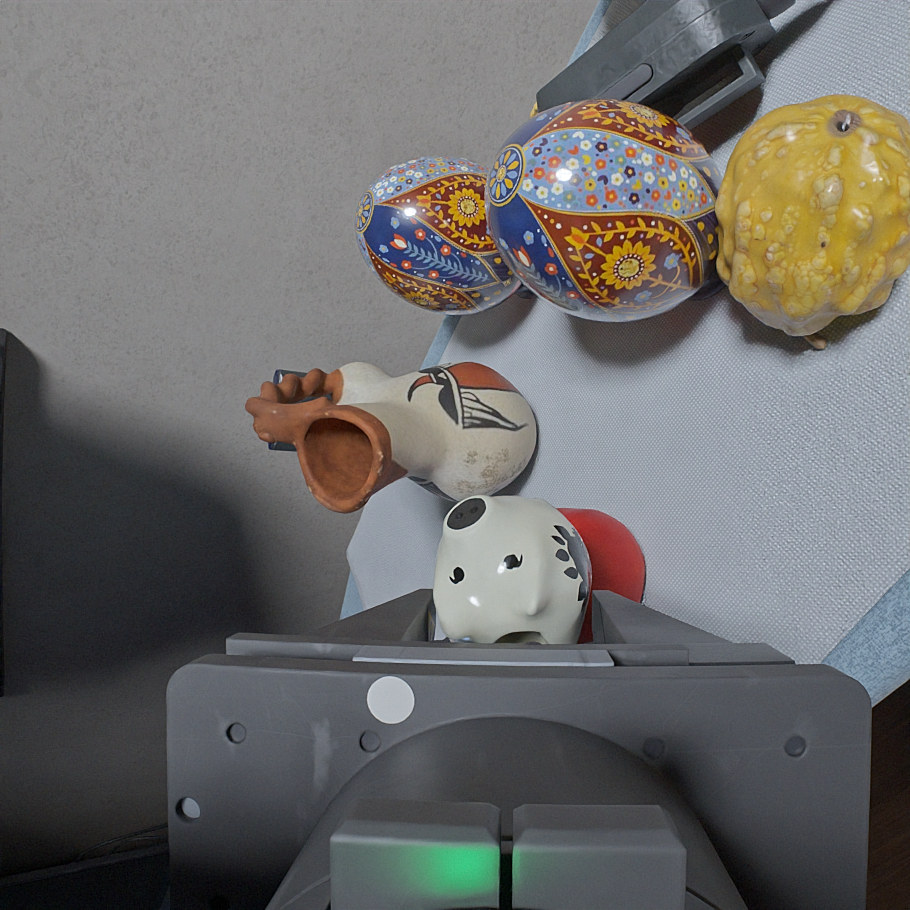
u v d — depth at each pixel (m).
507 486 0.370
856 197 0.167
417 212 0.286
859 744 0.082
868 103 0.172
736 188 0.192
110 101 0.384
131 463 0.578
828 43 0.225
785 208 0.178
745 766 0.083
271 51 0.404
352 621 0.150
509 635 0.203
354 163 0.480
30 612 0.647
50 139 0.383
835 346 0.219
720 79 0.261
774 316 0.207
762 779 0.082
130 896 1.101
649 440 0.287
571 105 0.205
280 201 0.476
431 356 0.453
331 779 0.086
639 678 0.085
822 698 0.083
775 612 0.230
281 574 0.778
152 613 0.729
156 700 0.853
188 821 0.088
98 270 0.452
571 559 0.176
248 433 0.613
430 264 0.295
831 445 0.218
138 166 0.417
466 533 0.171
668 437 0.279
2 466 0.517
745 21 0.207
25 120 0.369
